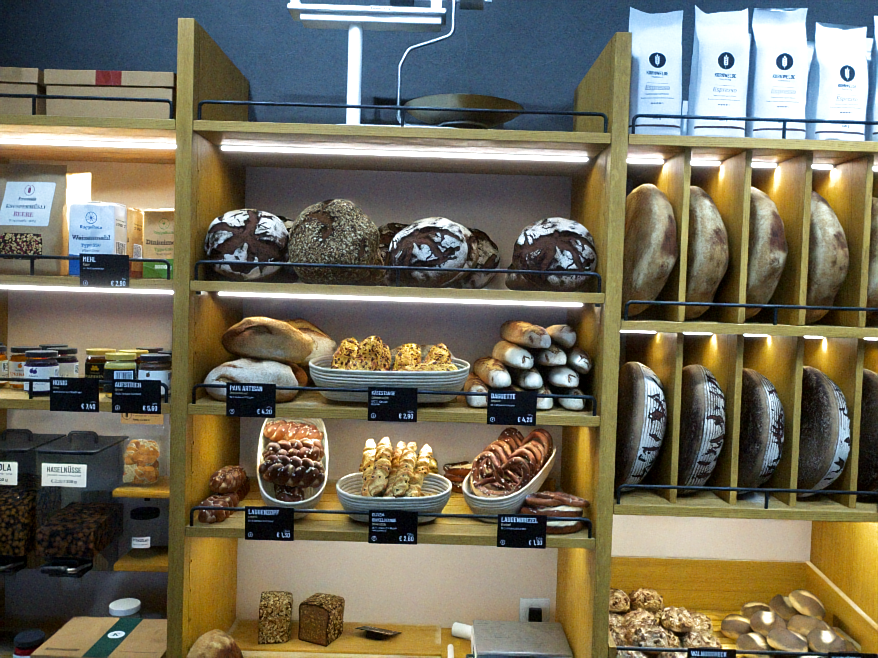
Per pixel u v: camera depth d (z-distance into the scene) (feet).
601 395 5.395
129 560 6.570
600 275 5.545
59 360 5.778
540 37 6.864
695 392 5.546
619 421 5.753
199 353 5.641
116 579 6.976
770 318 5.924
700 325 5.379
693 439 5.427
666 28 5.541
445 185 6.847
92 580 6.976
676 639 6.024
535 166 6.358
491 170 6.629
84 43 6.860
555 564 6.976
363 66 6.871
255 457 6.936
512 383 5.916
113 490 6.402
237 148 5.851
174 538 5.424
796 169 5.572
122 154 6.398
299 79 6.875
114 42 6.860
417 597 6.986
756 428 5.449
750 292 5.515
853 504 5.521
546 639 6.239
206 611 6.032
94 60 6.866
